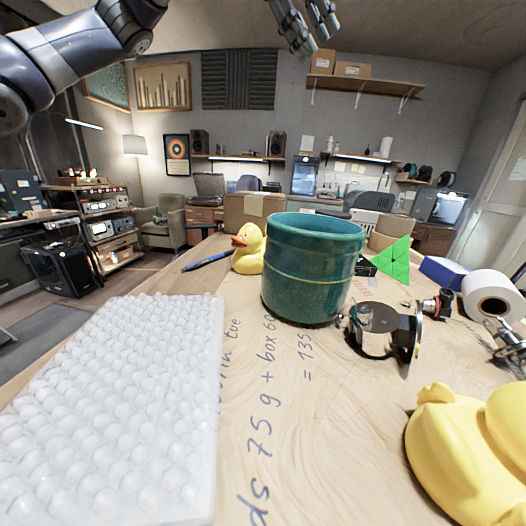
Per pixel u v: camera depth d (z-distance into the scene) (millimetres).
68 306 1288
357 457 92
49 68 244
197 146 2042
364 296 252
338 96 1791
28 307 1221
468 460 59
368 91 1724
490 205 1534
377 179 2095
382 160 1842
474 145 1670
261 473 85
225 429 102
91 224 1447
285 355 157
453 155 1840
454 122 1703
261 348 162
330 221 228
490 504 56
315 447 96
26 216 958
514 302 176
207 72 1818
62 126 1410
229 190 2312
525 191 1249
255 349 161
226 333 175
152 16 292
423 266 339
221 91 1894
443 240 1910
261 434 101
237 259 279
